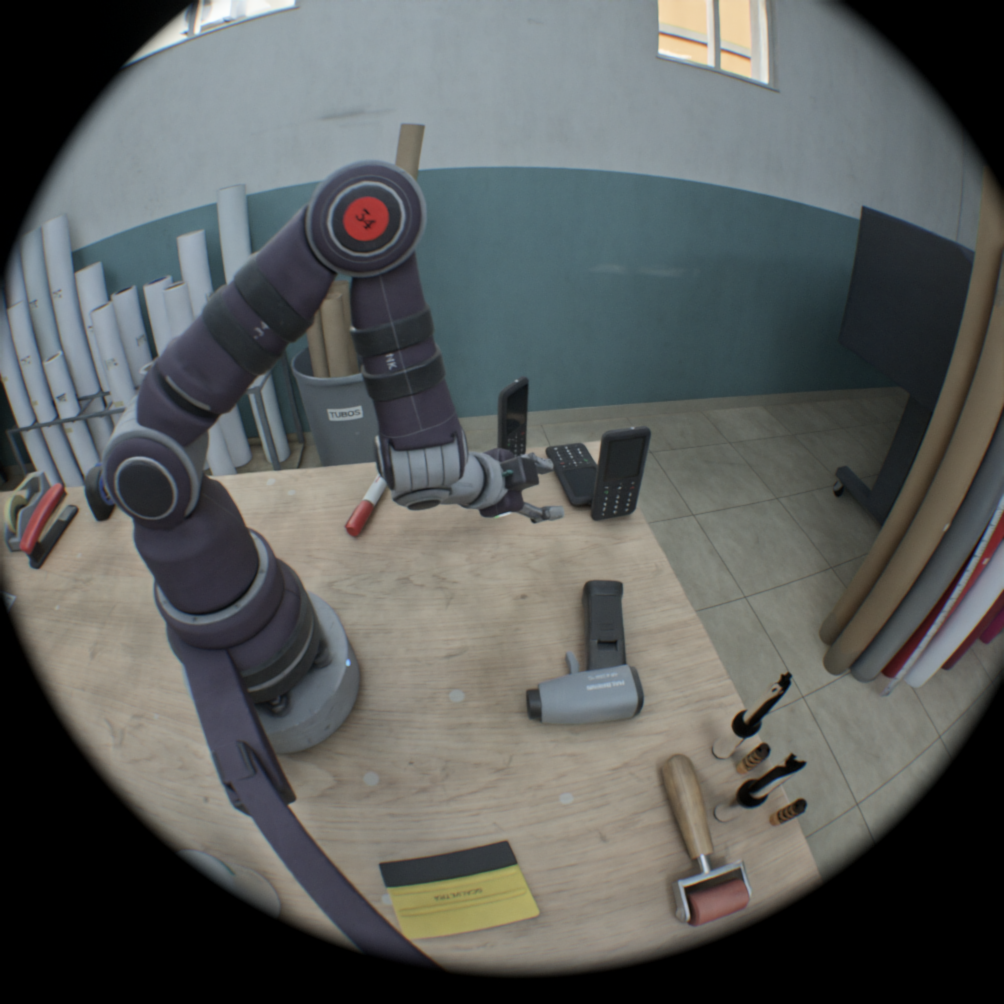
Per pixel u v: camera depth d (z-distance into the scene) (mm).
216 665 257
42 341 1378
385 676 397
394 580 497
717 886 201
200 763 280
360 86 1453
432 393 270
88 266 1389
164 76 1139
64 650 323
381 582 493
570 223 1941
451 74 1502
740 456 2240
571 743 346
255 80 1312
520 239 1943
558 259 2020
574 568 519
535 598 484
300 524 560
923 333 1063
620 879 235
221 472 1783
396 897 213
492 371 2249
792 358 2543
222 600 266
